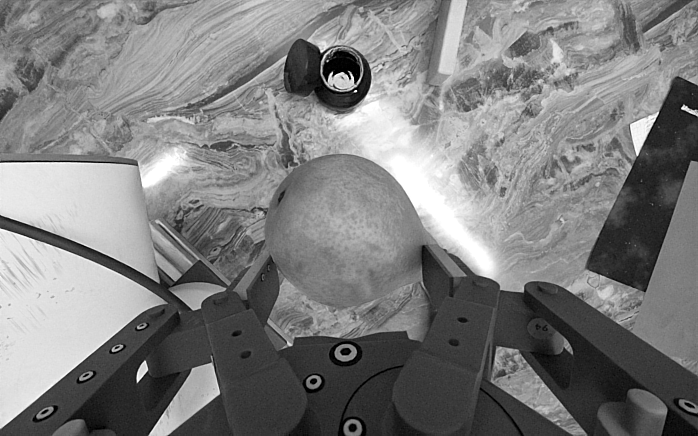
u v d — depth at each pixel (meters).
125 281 0.150
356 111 0.334
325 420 0.052
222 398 0.058
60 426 0.054
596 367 0.064
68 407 0.058
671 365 0.057
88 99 0.322
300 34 0.322
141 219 0.169
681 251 0.367
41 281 0.120
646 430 0.050
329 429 0.050
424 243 0.143
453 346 0.060
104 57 0.318
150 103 0.325
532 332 0.086
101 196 0.141
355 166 0.119
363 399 0.056
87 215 0.134
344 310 0.362
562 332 0.074
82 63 0.317
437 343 0.061
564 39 0.332
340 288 0.110
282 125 0.333
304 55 0.278
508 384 0.383
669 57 0.339
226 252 0.348
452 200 0.350
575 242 0.362
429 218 0.352
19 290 0.115
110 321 0.141
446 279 0.105
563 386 0.076
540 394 0.386
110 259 0.119
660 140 0.349
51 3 0.309
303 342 0.075
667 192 0.357
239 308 0.089
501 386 0.383
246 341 0.066
